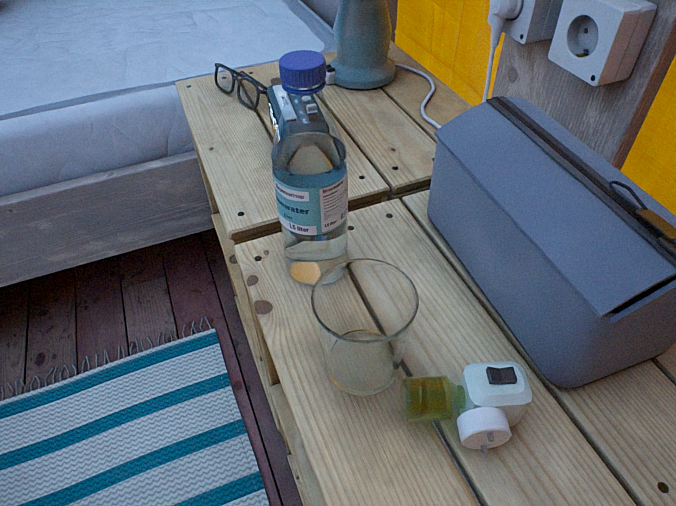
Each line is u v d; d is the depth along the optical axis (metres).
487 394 0.336
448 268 0.486
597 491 0.333
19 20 1.180
